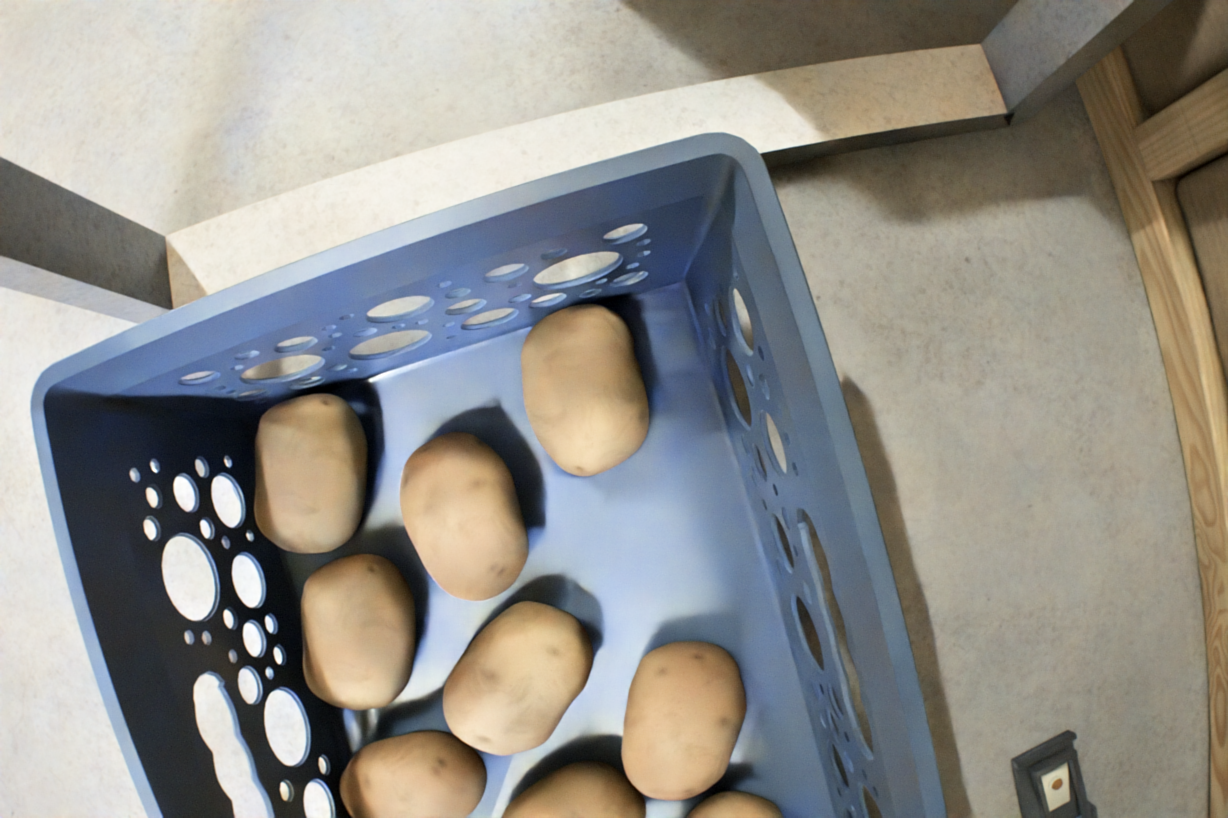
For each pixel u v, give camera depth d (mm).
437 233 248
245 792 403
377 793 351
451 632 404
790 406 277
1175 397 406
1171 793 399
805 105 394
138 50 429
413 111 424
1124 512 410
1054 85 357
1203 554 399
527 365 377
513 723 353
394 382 412
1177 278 380
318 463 362
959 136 422
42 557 411
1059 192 421
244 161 423
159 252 382
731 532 407
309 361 417
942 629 407
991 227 419
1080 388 414
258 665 347
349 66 426
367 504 408
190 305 247
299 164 423
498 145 393
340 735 400
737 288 301
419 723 402
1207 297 369
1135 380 414
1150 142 369
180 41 429
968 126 409
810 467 275
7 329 419
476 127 423
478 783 363
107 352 246
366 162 423
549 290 355
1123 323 416
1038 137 423
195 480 343
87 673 407
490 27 427
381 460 410
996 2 428
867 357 415
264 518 362
